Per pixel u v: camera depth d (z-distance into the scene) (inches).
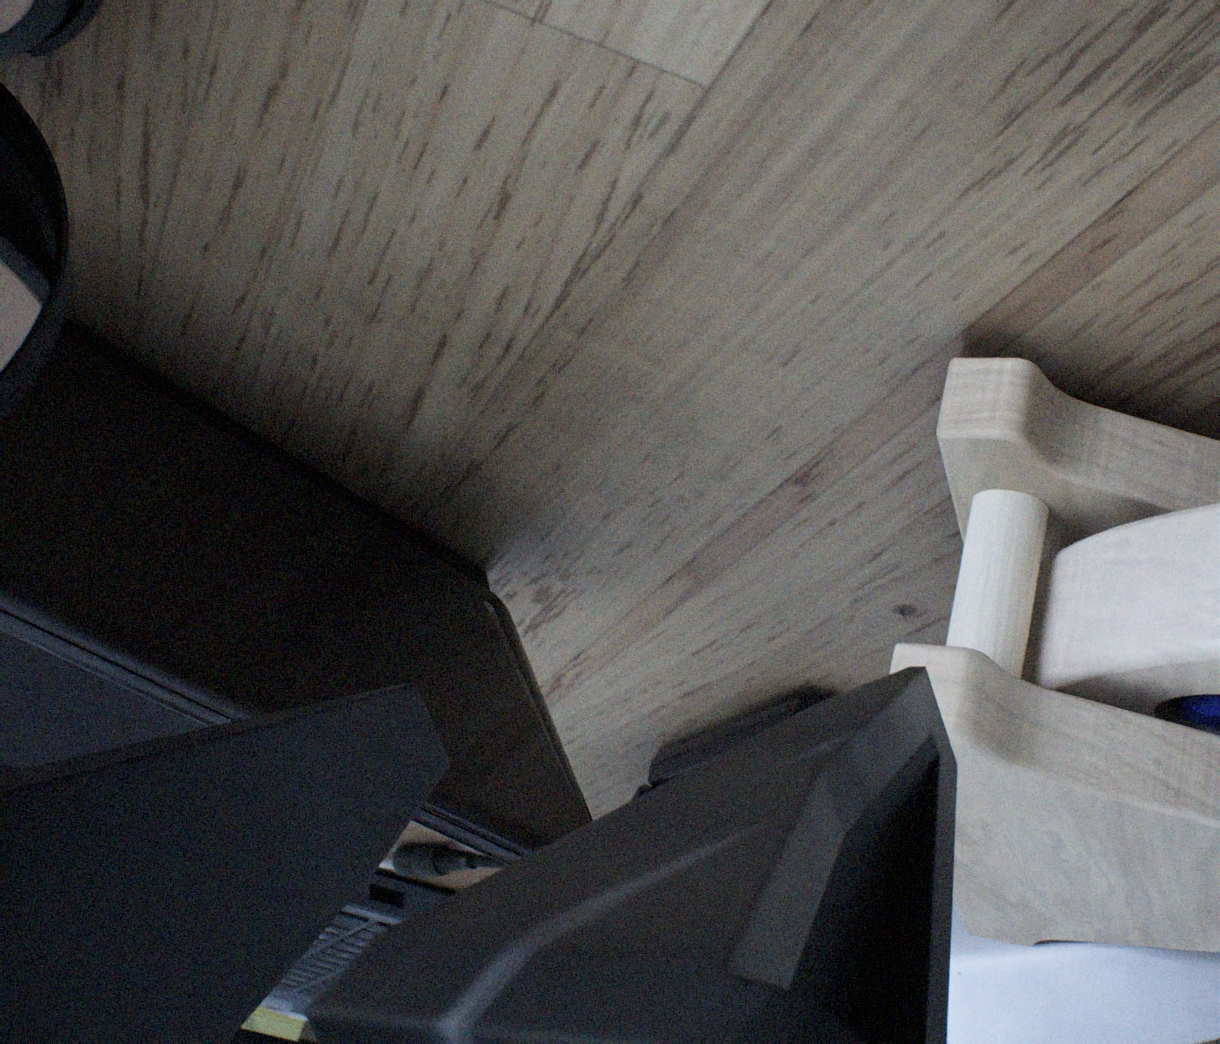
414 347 12.23
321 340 12.42
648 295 11.02
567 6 8.80
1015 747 9.99
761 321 11.02
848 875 5.65
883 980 5.56
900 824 6.04
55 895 6.49
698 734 18.37
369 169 10.42
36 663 18.98
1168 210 9.25
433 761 7.77
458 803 12.10
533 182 10.20
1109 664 10.18
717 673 16.67
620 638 16.38
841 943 5.53
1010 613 10.65
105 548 10.90
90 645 10.24
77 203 11.44
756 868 3.98
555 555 14.96
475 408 12.86
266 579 12.18
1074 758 10.05
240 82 9.92
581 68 9.20
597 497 13.78
